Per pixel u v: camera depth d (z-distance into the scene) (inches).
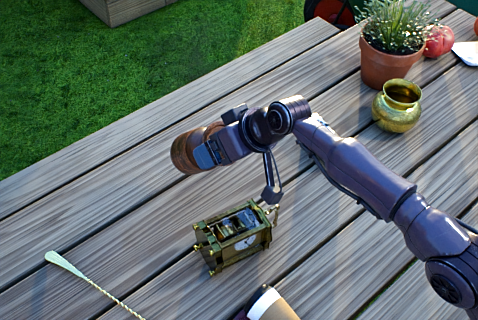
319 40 76.51
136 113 64.99
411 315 36.30
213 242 35.56
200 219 40.81
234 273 37.86
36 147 84.21
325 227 40.81
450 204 42.81
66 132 86.64
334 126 48.17
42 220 40.09
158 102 66.46
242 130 30.44
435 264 23.39
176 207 41.46
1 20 106.15
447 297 23.72
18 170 80.97
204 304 36.19
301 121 27.98
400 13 47.84
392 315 36.24
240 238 35.93
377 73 49.78
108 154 60.40
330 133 27.28
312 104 49.99
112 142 61.65
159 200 41.84
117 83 95.12
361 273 38.29
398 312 36.41
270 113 28.61
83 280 37.00
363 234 40.53
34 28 104.86
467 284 22.40
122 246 38.93
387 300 36.97
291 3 113.97
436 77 54.16
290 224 40.85
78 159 59.72
